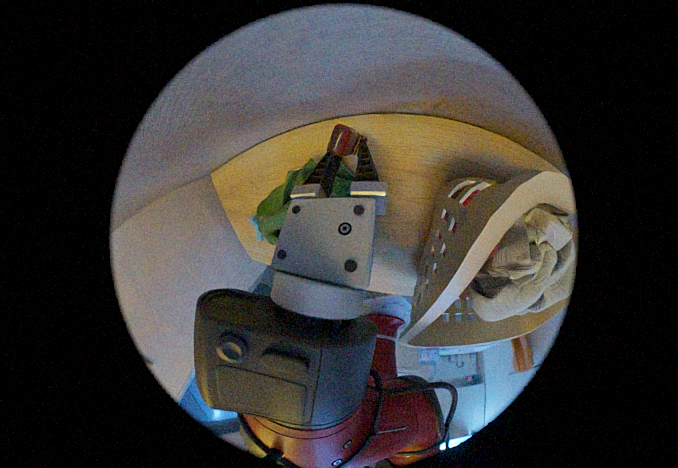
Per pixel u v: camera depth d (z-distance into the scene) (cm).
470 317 93.0
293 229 7.8
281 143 18.1
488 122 6.1
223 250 41.2
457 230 8.7
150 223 12.9
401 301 38.2
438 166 13.8
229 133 9.2
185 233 25.3
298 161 19.5
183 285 23.7
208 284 33.9
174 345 13.6
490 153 9.2
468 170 12.1
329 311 5.0
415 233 21.0
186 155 7.5
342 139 8.4
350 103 9.7
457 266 5.9
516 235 8.4
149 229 12.7
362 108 11.2
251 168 22.7
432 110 8.9
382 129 13.4
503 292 9.2
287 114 10.2
